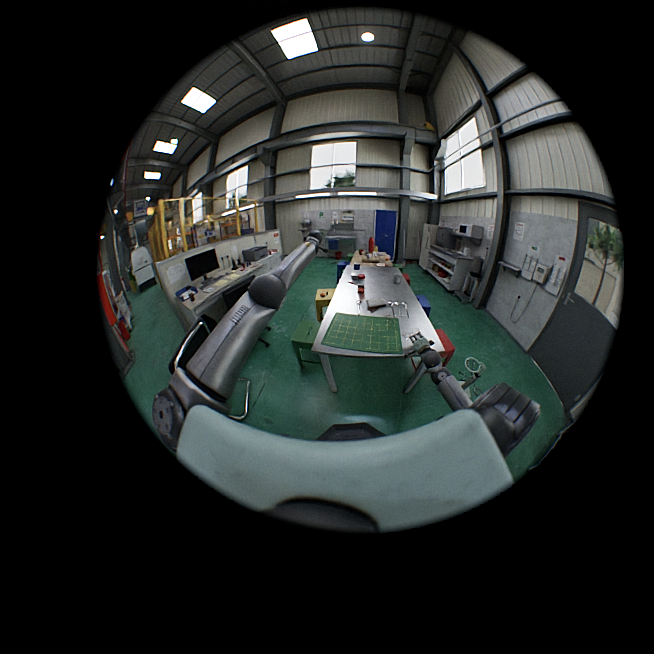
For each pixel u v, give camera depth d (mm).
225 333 139
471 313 1881
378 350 626
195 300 738
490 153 1268
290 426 515
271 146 2986
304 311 2007
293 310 2000
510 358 838
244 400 573
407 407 738
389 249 4429
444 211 3604
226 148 3074
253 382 784
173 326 777
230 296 815
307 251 446
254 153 3020
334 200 4346
